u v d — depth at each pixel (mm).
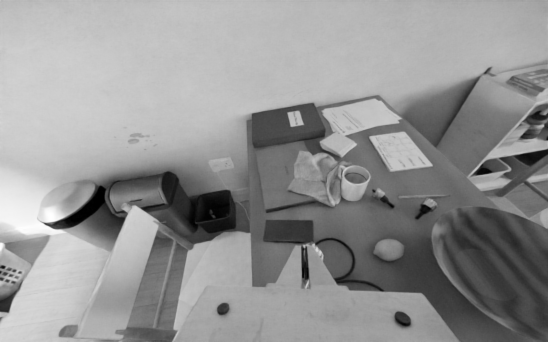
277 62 903
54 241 1661
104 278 526
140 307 1220
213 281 826
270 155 833
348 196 640
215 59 867
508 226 478
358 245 558
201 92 966
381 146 795
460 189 626
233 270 844
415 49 927
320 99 1063
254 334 85
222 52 850
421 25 856
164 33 780
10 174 1207
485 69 1039
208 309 100
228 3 734
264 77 946
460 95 1140
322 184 687
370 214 615
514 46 967
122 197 1148
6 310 1331
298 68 933
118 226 1296
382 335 81
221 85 952
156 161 1257
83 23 732
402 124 876
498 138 1009
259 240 612
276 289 109
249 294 107
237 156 1301
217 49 840
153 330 619
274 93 1010
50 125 1006
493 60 1007
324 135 892
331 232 595
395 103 1133
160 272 1349
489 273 466
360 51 907
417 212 597
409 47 917
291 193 685
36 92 886
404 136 813
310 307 96
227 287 113
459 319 425
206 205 1579
